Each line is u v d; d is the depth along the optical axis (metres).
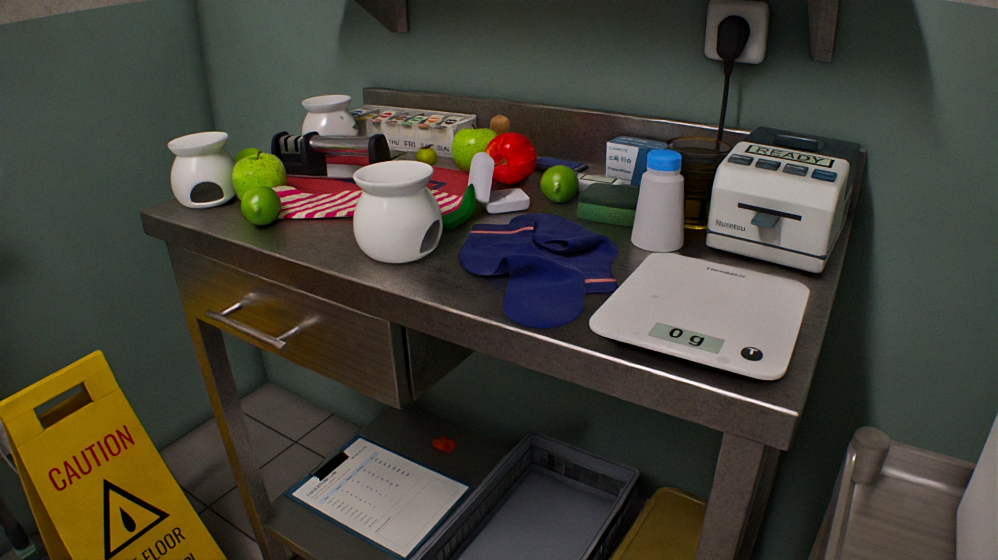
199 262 0.843
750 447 0.510
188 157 0.833
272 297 0.773
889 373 0.910
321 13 1.225
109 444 1.031
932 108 0.740
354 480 1.277
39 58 1.138
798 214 0.636
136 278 1.473
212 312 0.797
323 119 1.046
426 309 0.620
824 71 0.799
